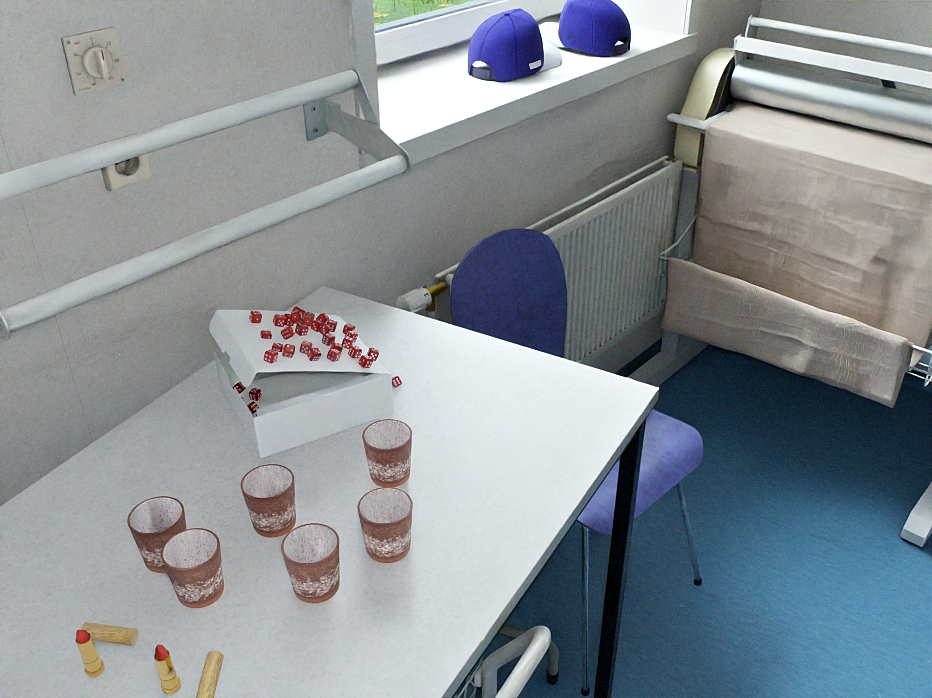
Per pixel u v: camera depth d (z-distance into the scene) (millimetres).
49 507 1247
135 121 1356
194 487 1280
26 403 1388
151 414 1427
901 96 2211
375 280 1892
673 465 1942
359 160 1729
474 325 1929
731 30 2676
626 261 2488
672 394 2916
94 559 1164
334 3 1555
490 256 1940
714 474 2585
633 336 2919
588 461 1320
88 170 1222
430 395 1463
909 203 2133
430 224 1960
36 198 1283
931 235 2127
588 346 2487
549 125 2158
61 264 1349
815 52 2290
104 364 1469
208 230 1284
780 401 2877
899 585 2223
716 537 2374
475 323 1931
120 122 1339
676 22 2470
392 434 1295
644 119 2480
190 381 1503
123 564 1156
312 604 1099
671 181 2518
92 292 1166
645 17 2528
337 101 1640
